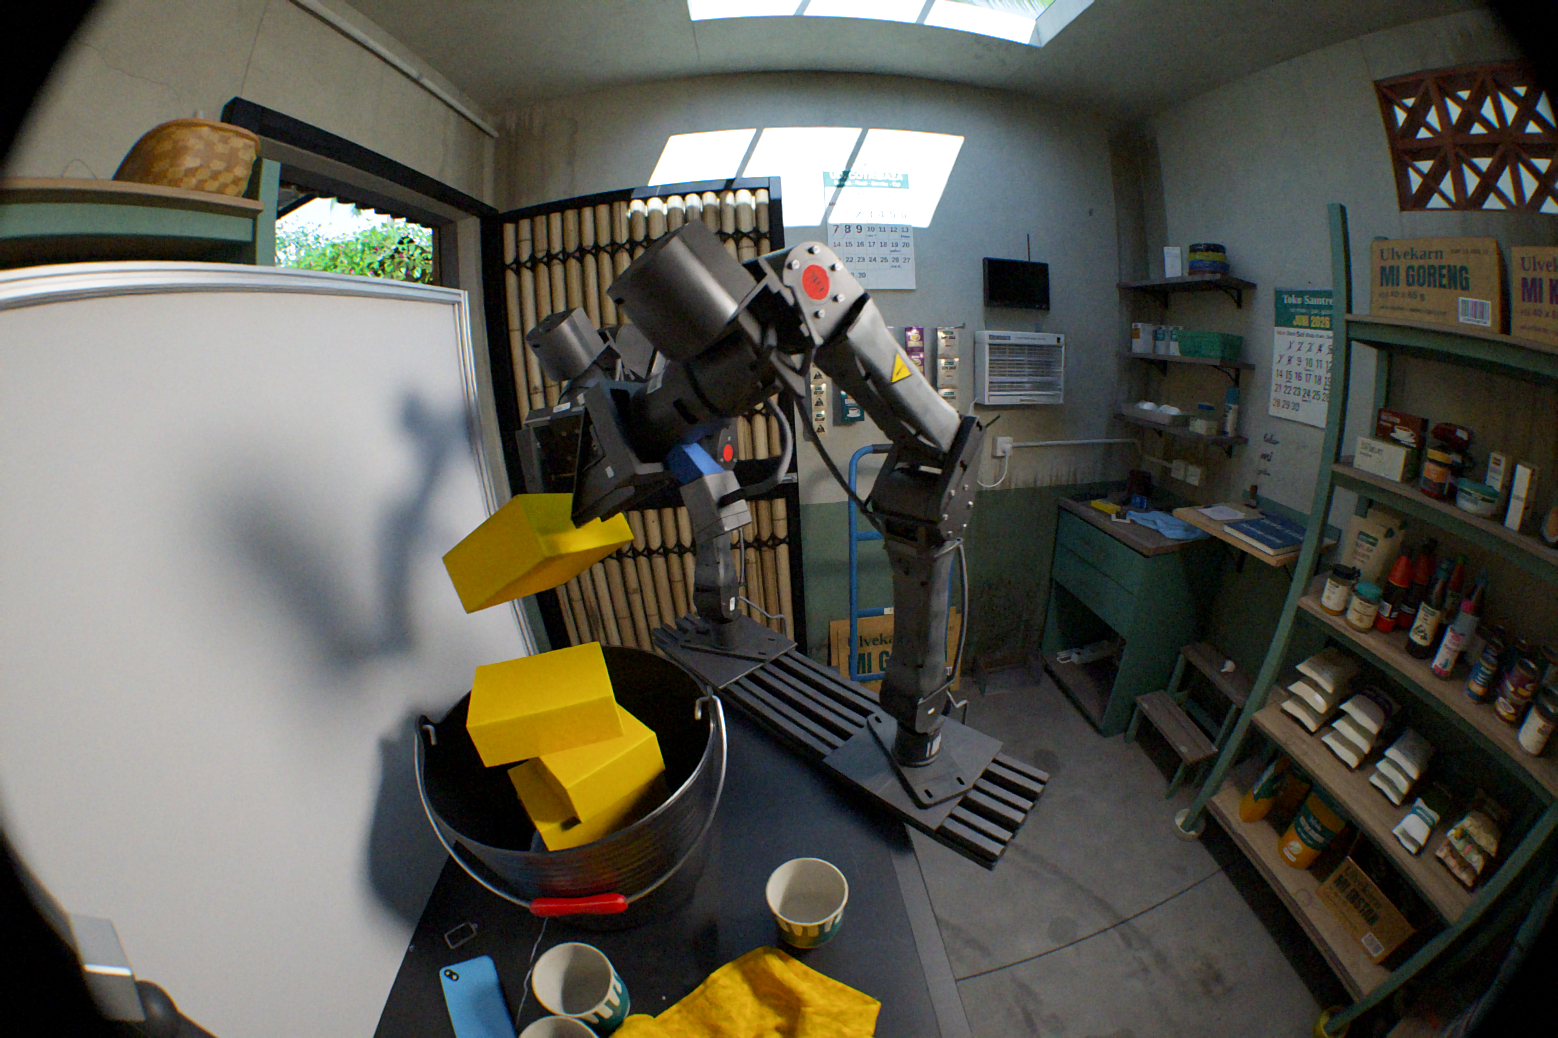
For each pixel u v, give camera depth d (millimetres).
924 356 1594
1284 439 1079
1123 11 717
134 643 128
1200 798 1034
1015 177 1464
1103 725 1551
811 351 314
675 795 375
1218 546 1354
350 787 336
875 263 1535
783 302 305
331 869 263
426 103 865
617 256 1379
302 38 359
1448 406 467
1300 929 552
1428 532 558
